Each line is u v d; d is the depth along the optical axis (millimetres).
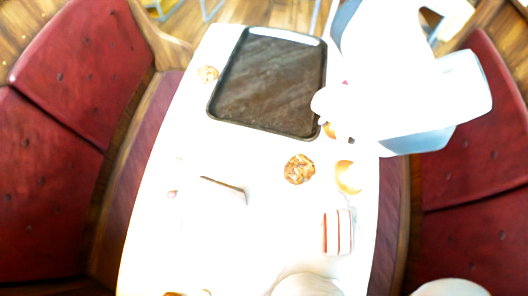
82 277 646
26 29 279
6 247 277
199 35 1741
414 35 125
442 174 504
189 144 502
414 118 135
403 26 126
